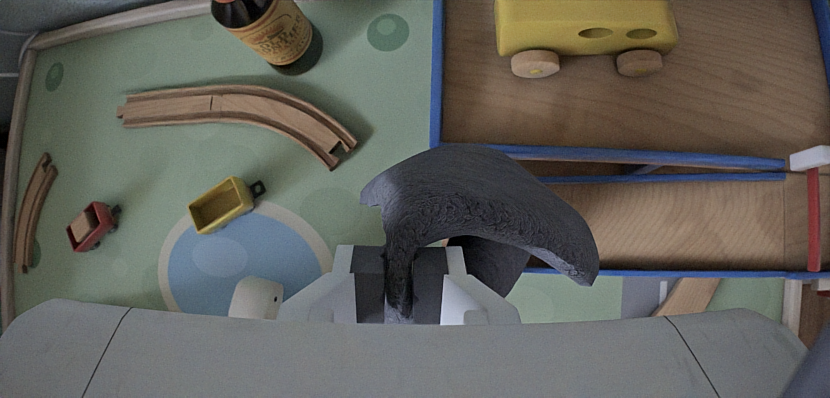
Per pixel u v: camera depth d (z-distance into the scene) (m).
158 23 0.538
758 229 0.327
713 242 0.346
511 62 0.336
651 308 0.442
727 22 0.333
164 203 0.516
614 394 0.086
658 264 0.368
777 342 0.092
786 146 0.319
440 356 0.096
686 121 0.333
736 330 0.099
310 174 0.495
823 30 0.310
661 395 0.084
